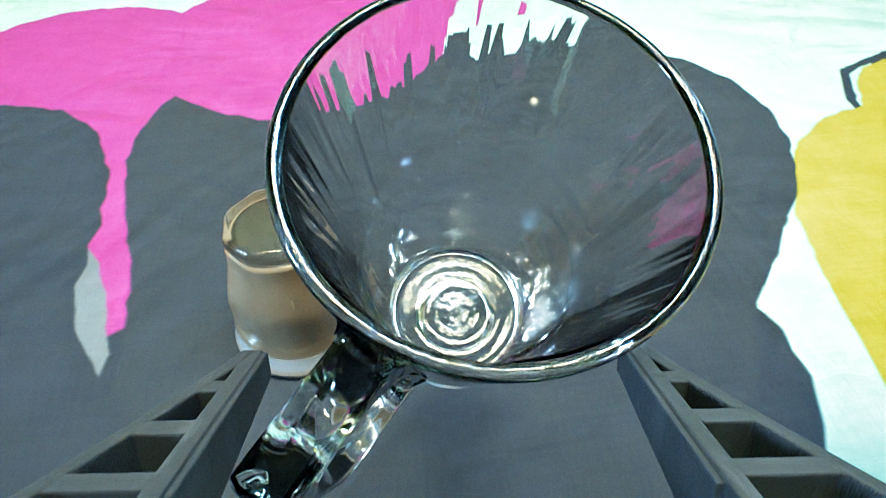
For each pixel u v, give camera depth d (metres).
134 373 0.270
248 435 0.252
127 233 0.332
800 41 0.524
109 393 0.263
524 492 0.238
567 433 0.256
